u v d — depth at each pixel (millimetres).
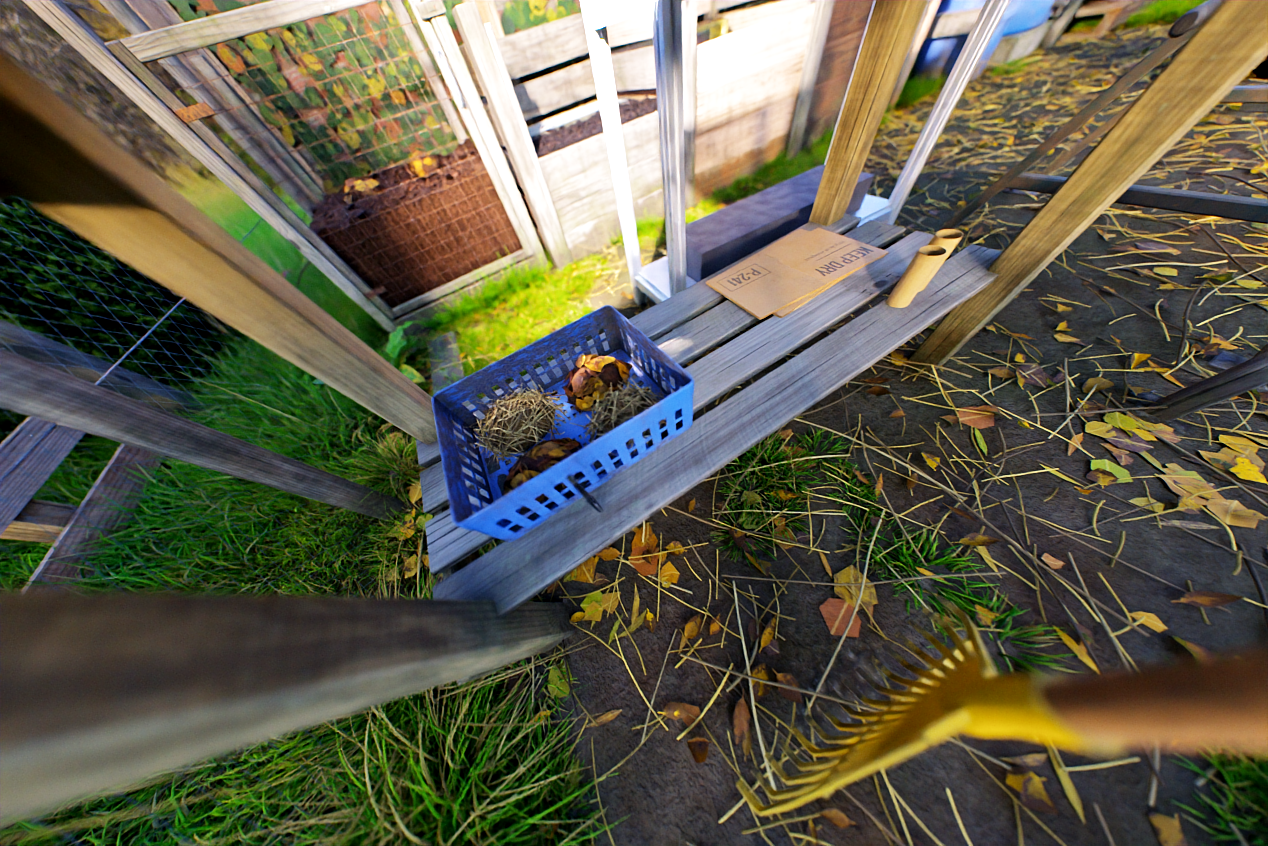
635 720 499
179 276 301
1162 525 515
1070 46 2031
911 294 546
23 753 103
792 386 512
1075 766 392
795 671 496
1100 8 1982
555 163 1231
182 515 850
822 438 726
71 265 1133
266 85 1270
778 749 450
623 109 1426
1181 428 593
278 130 1360
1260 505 506
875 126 645
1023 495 579
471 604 354
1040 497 572
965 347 799
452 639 299
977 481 608
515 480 437
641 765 468
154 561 858
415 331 1397
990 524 528
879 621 512
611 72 671
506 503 363
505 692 547
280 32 1219
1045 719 147
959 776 405
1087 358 716
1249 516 488
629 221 931
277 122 1343
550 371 593
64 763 114
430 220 1182
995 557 533
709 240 893
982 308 618
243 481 1009
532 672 546
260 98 1284
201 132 799
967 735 424
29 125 220
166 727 131
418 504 843
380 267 1199
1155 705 107
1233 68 336
